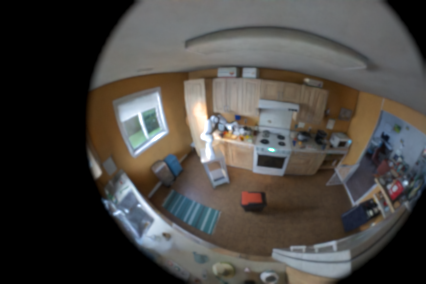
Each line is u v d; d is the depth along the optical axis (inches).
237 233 38.22
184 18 7.17
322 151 72.39
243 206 46.27
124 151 22.80
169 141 70.87
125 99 23.00
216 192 65.81
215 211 50.33
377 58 8.85
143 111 41.13
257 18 11.10
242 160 87.56
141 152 38.47
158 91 52.04
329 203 56.31
